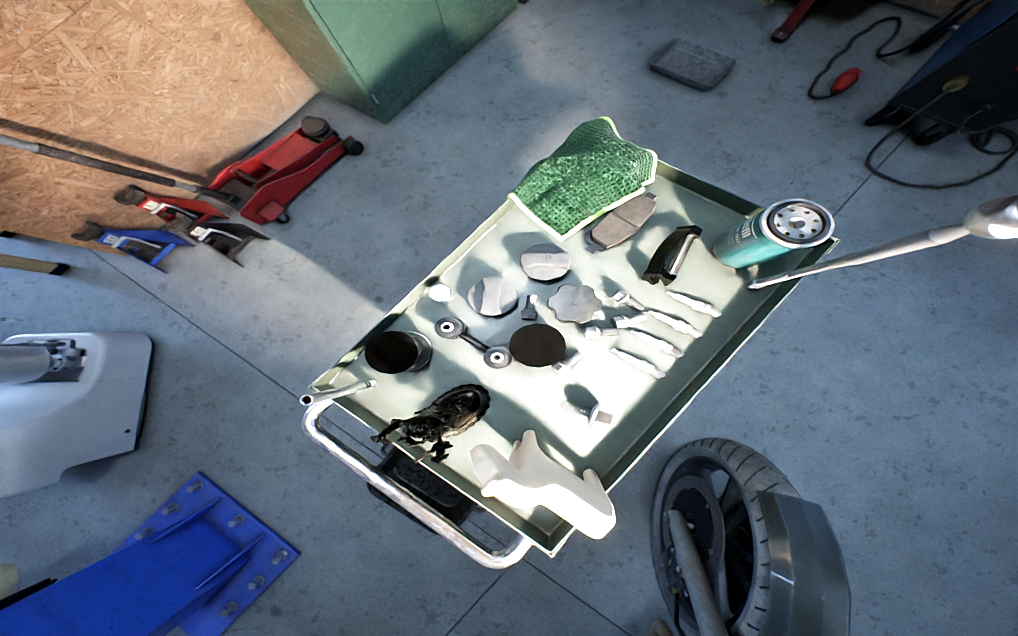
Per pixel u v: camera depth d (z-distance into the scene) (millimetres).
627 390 468
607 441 457
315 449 1280
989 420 1128
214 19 1149
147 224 1458
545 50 1551
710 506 825
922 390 1160
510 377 484
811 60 1437
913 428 1140
